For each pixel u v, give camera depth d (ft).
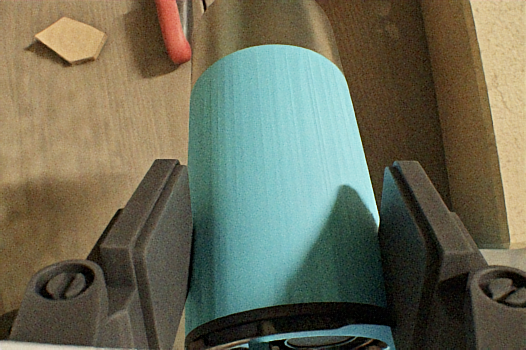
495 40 0.717
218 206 0.373
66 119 0.941
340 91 0.460
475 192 0.763
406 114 0.923
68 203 0.917
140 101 0.941
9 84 0.956
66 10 0.975
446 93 0.854
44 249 0.905
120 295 0.249
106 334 0.235
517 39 0.716
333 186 0.372
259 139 0.391
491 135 0.698
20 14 0.978
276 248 0.334
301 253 0.331
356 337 0.355
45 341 0.192
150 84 0.946
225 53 0.466
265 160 0.378
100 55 0.958
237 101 0.422
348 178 0.388
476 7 0.726
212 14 0.518
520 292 0.221
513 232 0.672
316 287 0.317
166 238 0.299
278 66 0.437
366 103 0.928
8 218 0.916
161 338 0.284
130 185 0.918
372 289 0.335
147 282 0.259
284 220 0.346
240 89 0.428
